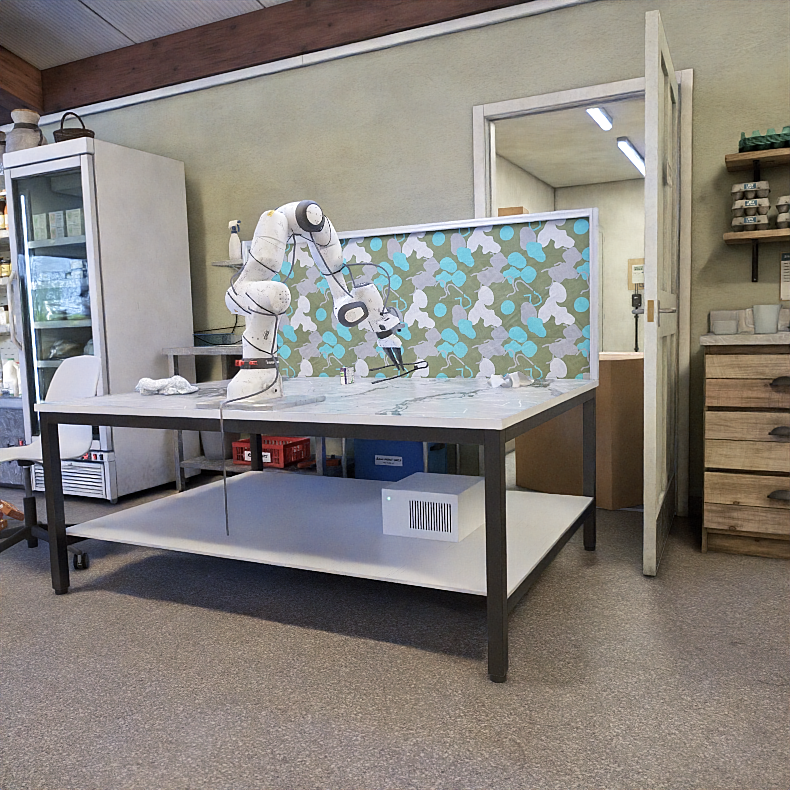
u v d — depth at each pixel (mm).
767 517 2861
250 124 4512
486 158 3854
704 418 2950
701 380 3478
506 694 1911
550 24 3632
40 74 5202
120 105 4936
